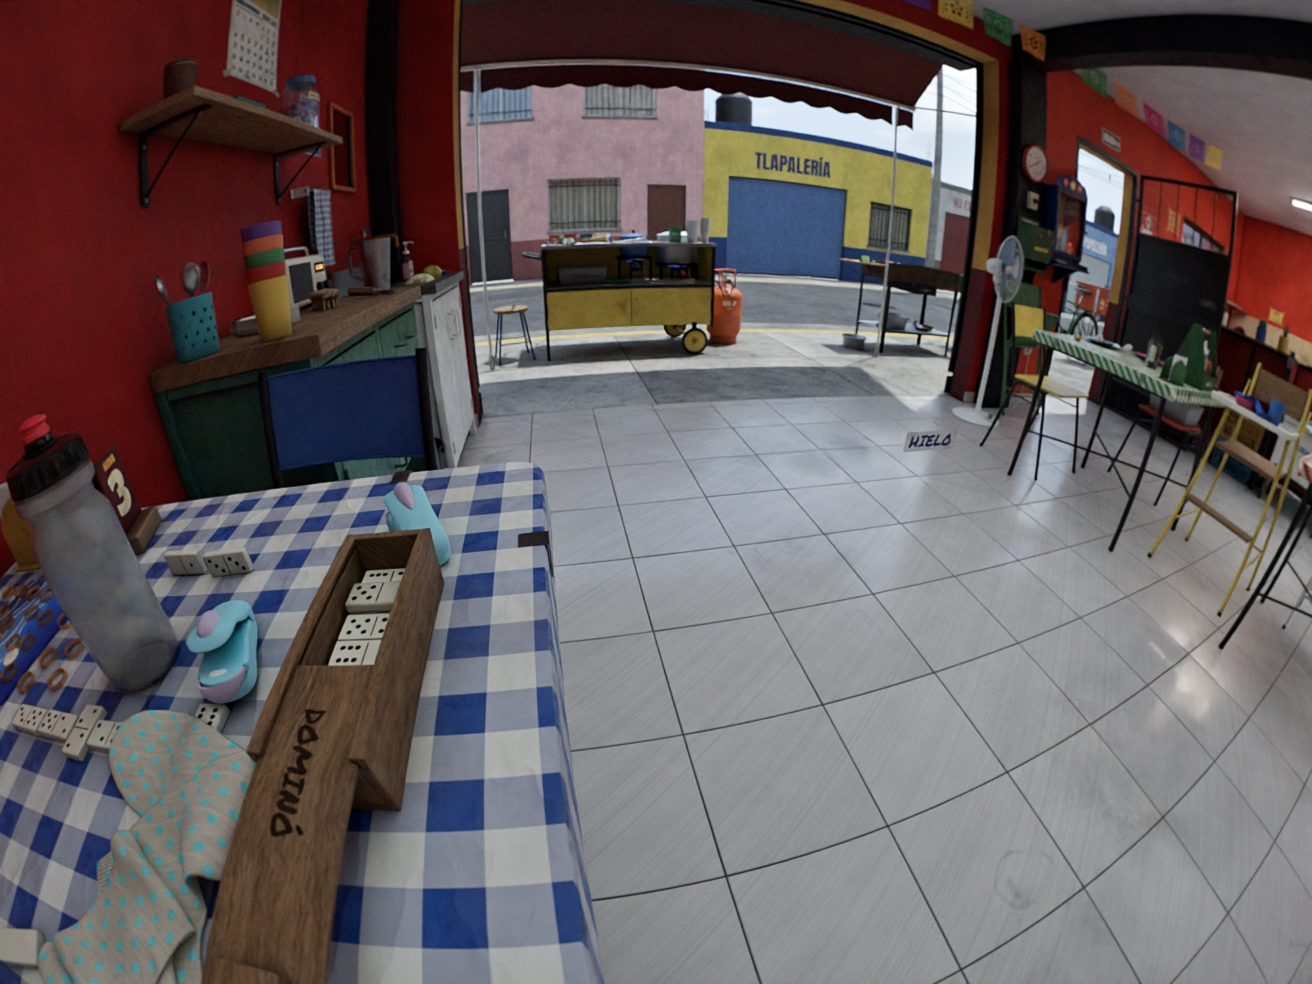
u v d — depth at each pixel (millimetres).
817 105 3114
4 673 184
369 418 768
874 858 775
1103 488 2111
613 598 1475
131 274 570
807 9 2123
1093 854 657
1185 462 2513
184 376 690
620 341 4488
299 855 139
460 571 382
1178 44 898
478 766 236
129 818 152
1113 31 1222
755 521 1846
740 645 1308
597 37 2517
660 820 880
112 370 557
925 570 1571
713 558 1648
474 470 536
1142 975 376
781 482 2114
